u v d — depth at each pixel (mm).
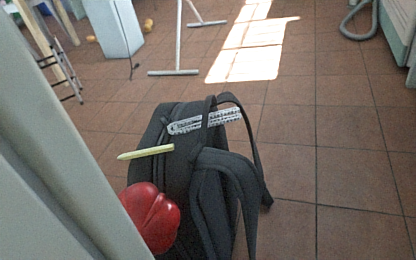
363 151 959
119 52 2046
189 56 1850
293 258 740
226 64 1655
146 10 2968
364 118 1078
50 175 225
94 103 1626
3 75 184
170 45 2068
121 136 1321
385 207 793
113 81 1800
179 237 526
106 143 1303
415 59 1081
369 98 1161
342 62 1411
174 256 575
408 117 1035
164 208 403
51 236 225
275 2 2312
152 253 415
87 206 262
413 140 951
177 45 1666
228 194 703
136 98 1568
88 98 1691
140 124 1364
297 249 755
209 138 554
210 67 1668
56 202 242
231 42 1881
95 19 1925
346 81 1283
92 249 287
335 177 903
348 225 776
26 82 199
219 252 608
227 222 722
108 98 1637
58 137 227
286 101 1262
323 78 1339
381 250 710
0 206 186
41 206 216
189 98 1452
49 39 2629
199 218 493
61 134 230
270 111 1231
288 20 1966
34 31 1646
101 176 280
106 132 1373
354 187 861
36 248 213
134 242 340
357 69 1337
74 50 2447
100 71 1969
